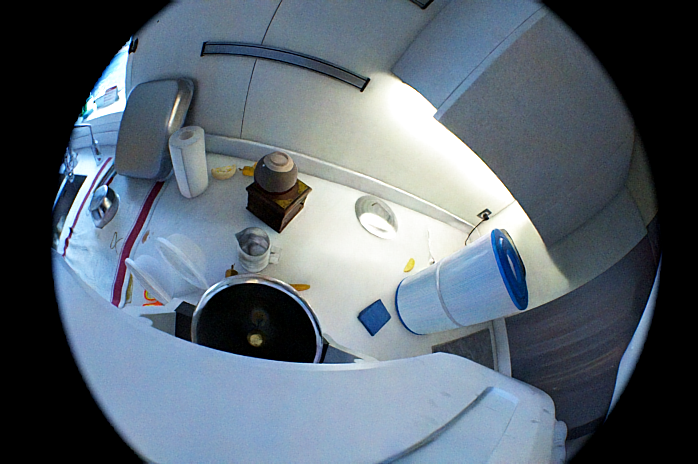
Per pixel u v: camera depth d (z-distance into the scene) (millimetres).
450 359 74
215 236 416
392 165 684
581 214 379
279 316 99
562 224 447
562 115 125
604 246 312
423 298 496
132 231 264
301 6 170
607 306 238
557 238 562
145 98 162
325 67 341
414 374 54
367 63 346
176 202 380
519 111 158
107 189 173
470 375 56
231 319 79
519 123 176
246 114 434
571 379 283
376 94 434
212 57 224
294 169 443
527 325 662
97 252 150
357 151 621
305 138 555
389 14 207
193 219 396
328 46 294
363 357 77
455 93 170
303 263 515
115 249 208
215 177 476
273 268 465
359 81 385
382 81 396
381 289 601
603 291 284
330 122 512
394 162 671
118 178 245
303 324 74
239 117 436
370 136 568
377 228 703
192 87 267
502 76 121
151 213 318
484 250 365
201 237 393
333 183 729
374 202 757
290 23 213
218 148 501
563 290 520
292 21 208
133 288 224
